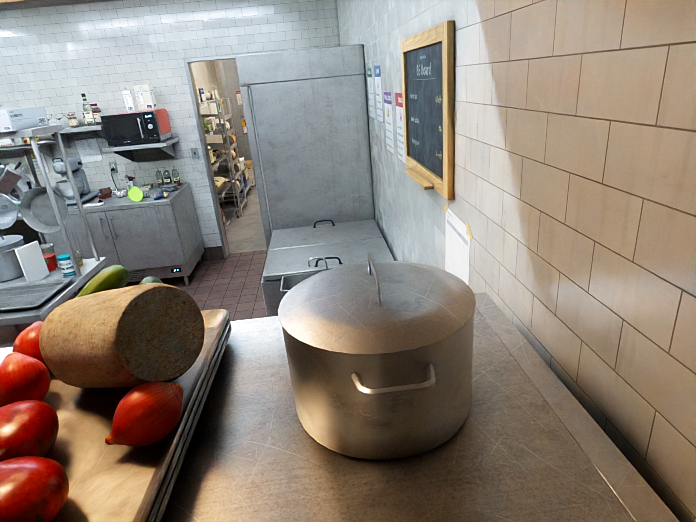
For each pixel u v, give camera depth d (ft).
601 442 1.704
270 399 2.108
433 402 1.644
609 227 1.893
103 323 1.732
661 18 1.498
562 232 2.272
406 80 5.310
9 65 14.198
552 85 2.212
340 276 2.009
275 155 9.732
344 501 1.565
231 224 21.410
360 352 1.518
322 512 1.533
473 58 3.211
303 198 10.135
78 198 8.481
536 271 2.605
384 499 1.558
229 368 2.372
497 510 1.483
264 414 2.016
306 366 1.669
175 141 15.018
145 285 1.856
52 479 1.420
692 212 1.460
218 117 20.532
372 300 1.754
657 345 1.688
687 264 1.504
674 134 1.498
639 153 1.669
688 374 1.553
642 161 1.659
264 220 10.254
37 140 14.409
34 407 1.714
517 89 2.588
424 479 1.620
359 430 1.659
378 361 1.525
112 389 2.127
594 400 2.153
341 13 13.098
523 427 1.809
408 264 2.085
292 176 9.931
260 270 15.742
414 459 1.708
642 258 1.716
